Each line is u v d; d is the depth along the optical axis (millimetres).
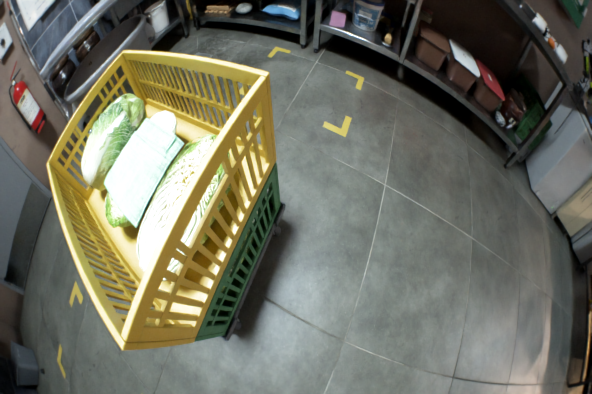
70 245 184
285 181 898
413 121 1076
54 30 434
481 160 996
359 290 721
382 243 792
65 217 211
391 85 1201
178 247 229
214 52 1339
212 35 1464
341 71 1230
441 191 893
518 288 643
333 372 605
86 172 345
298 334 661
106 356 528
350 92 1142
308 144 978
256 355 626
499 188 915
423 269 743
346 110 1078
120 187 367
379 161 950
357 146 981
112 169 382
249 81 331
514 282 663
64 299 575
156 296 205
